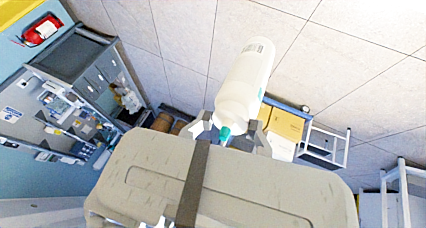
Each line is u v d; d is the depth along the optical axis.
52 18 1.888
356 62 1.216
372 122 1.605
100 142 3.505
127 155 0.152
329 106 1.667
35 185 2.701
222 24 1.420
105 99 3.395
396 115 1.434
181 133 0.171
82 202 3.688
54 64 1.997
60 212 2.889
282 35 1.282
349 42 1.130
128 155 0.152
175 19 1.585
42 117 2.219
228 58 1.708
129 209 0.123
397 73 1.162
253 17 1.262
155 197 0.126
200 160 0.137
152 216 0.118
